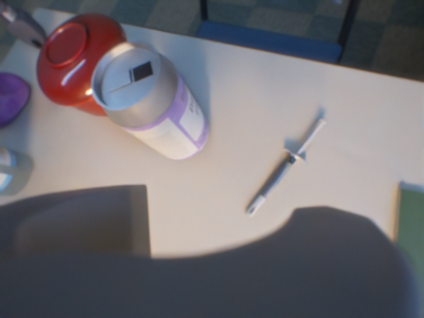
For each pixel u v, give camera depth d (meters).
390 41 0.978
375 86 0.232
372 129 0.222
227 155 0.255
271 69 0.268
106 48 0.229
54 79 0.233
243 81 0.274
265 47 0.588
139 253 0.108
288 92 0.255
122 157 0.292
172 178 0.266
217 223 0.239
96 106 0.257
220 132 0.265
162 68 0.160
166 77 0.162
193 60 0.301
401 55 0.951
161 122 0.175
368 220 0.071
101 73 0.175
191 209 0.250
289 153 0.235
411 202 0.195
